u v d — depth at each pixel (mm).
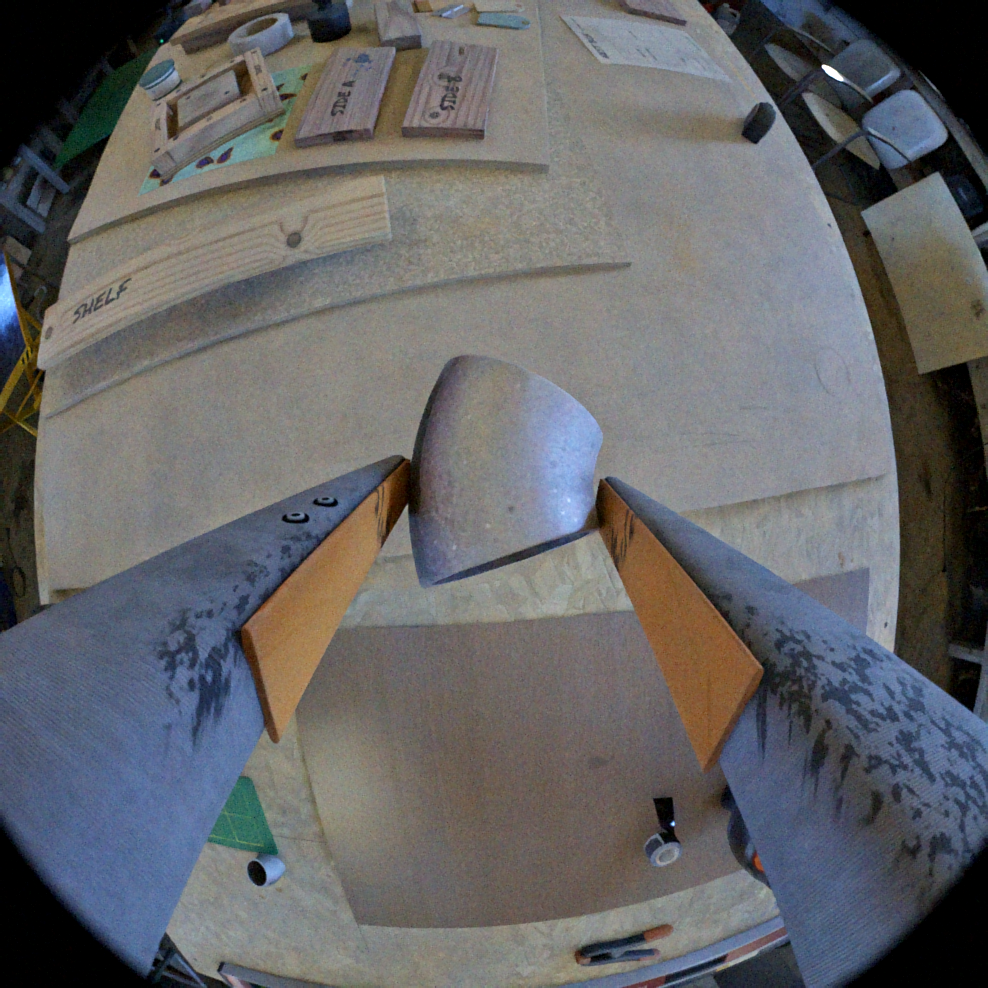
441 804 419
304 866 401
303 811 407
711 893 440
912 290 1500
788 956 1422
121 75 1096
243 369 414
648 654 444
